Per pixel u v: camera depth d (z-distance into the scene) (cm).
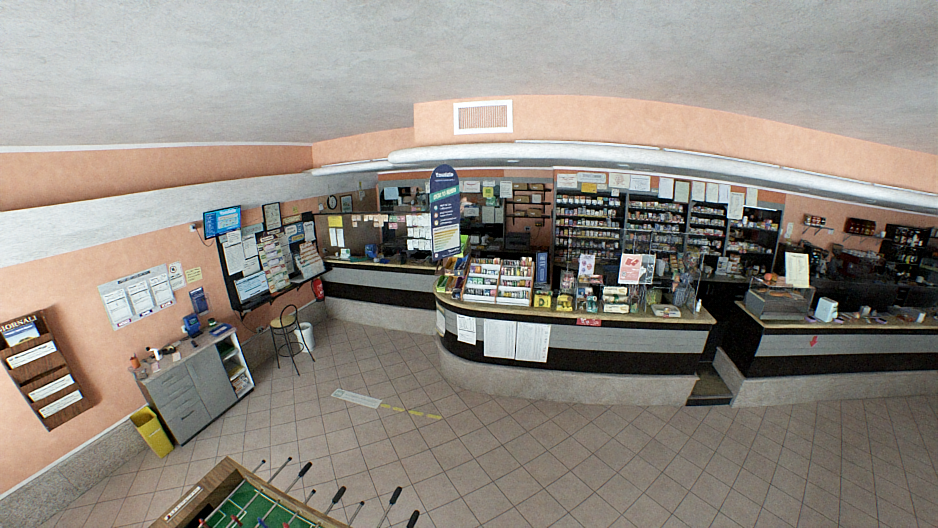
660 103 200.6
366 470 218.8
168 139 196.4
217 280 292.0
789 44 68.3
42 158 105.0
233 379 276.6
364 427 270.0
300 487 190.1
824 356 199.5
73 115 85.6
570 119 225.9
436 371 368.2
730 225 382.0
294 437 243.6
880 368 176.4
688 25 80.7
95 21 42.0
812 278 330.6
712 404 256.5
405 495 197.5
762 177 170.2
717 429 223.2
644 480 191.7
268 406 279.8
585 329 275.9
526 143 218.5
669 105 198.7
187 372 211.7
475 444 254.0
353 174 522.6
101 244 156.9
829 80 80.8
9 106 54.6
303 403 293.9
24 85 49.3
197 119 168.8
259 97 162.4
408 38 116.9
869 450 135.1
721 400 252.3
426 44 125.6
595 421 270.2
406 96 225.3
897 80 58.3
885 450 127.9
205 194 248.9
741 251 384.9
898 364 166.9
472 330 307.1
